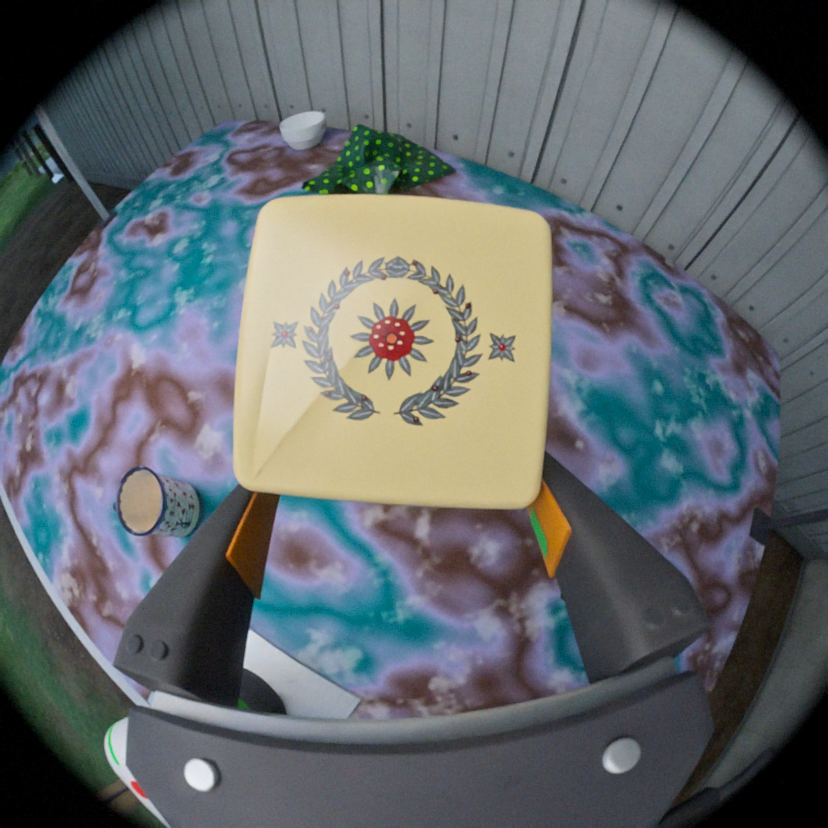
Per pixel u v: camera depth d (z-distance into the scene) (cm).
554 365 53.9
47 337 55.5
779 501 101.1
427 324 7.7
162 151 127.6
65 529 42.4
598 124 50.7
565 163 64.5
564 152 61.9
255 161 72.2
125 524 34.4
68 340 54.9
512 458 8.0
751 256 50.5
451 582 43.8
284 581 43.1
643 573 5.7
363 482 7.9
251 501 8.8
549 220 65.0
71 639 91.9
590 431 50.6
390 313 7.7
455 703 38.2
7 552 99.3
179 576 6.2
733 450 50.0
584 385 53.0
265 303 7.6
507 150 69.6
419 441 7.9
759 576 108.8
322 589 43.0
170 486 38.4
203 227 63.8
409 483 8.0
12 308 155.1
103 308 57.3
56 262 166.7
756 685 87.9
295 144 69.5
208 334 54.6
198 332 54.8
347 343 7.7
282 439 7.8
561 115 53.6
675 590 5.1
